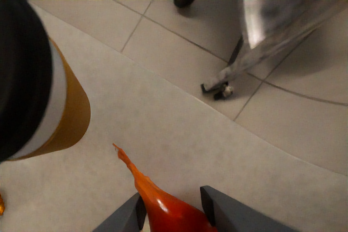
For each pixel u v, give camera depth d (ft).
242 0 2.204
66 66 0.306
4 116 0.215
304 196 0.451
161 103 0.504
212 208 0.359
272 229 0.215
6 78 0.207
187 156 0.499
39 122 0.246
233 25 3.032
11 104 0.213
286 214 0.460
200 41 3.141
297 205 0.454
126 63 0.516
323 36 2.874
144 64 3.359
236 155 0.474
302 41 2.904
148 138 0.517
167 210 0.404
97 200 0.560
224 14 3.049
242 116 3.085
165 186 0.516
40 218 0.604
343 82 2.860
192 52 3.179
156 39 3.287
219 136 0.480
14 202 0.621
